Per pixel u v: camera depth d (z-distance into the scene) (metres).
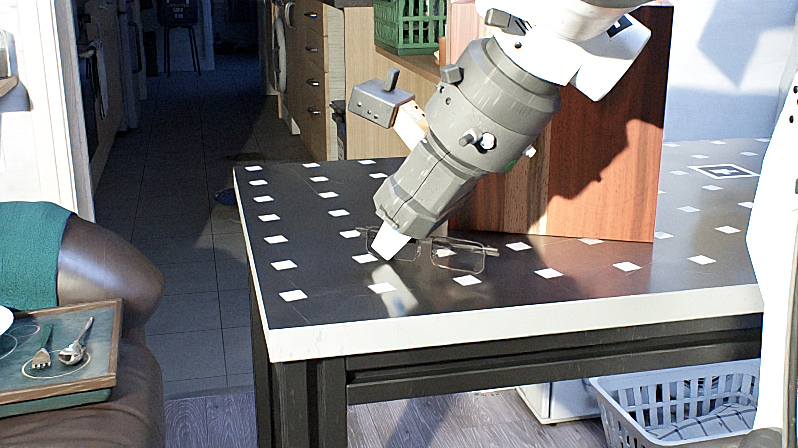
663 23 0.780
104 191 4.055
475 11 0.814
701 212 0.935
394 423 2.074
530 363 0.725
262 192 1.014
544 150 0.837
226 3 9.412
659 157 0.814
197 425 2.067
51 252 1.430
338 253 0.811
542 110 0.666
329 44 3.603
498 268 0.773
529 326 0.699
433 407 2.146
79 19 3.200
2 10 1.728
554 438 2.010
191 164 4.558
